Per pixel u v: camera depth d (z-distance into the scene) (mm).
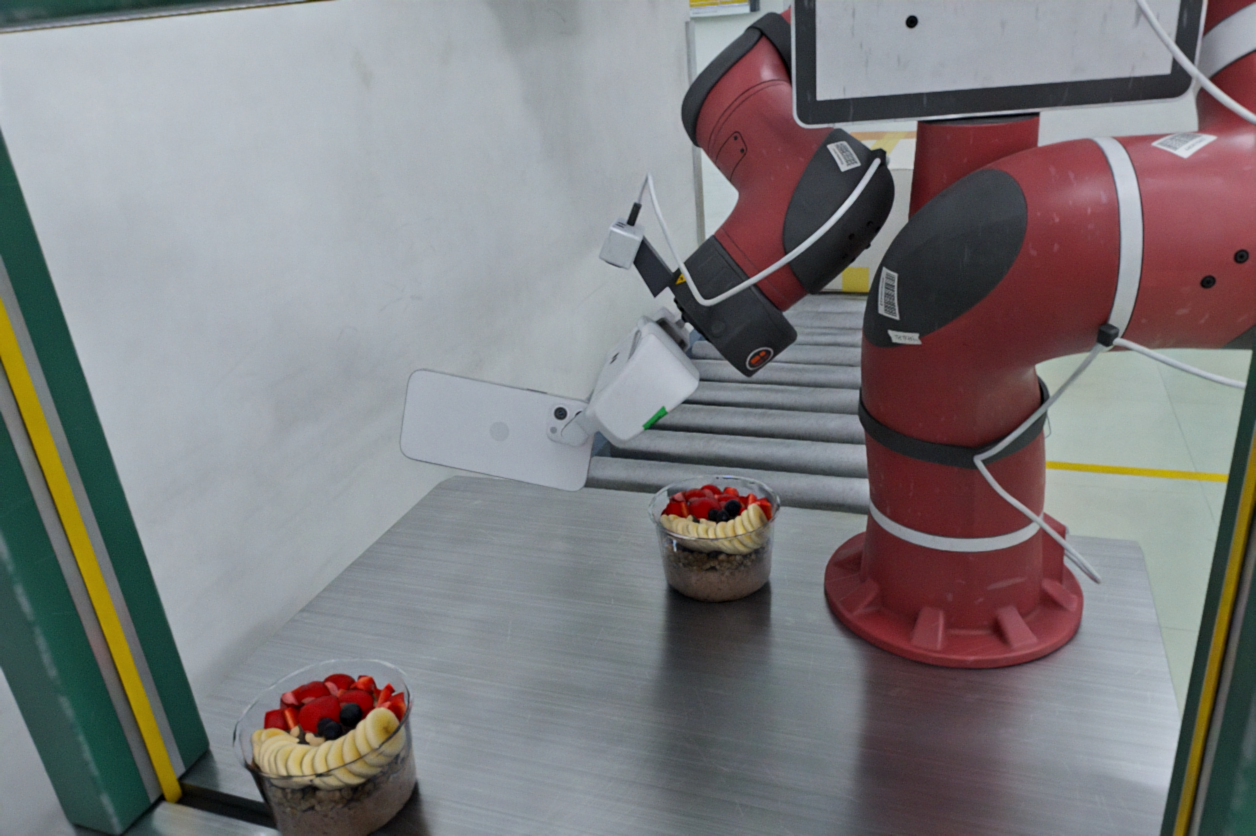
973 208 576
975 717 679
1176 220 542
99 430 606
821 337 1530
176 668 679
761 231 697
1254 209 538
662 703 720
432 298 1355
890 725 679
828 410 1279
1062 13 605
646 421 679
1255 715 334
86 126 822
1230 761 354
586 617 829
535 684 753
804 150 695
